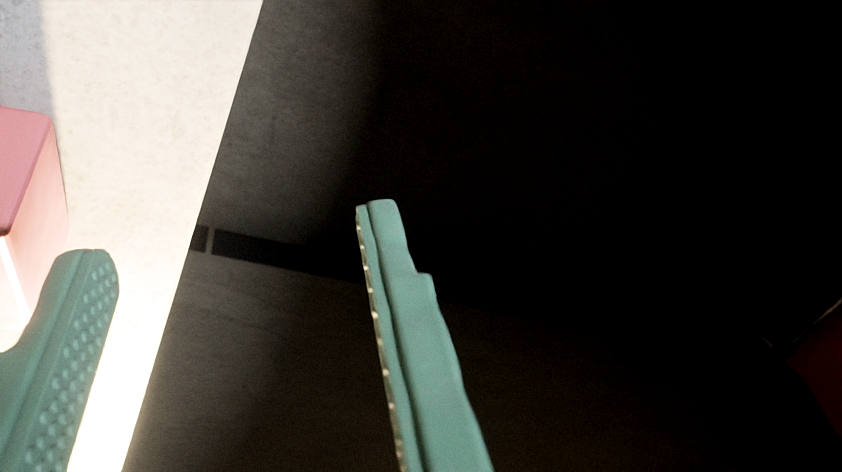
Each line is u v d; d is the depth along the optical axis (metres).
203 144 0.406
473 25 1.343
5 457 0.107
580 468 1.295
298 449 1.043
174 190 0.418
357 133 1.416
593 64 1.466
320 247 1.563
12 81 0.358
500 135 1.511
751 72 1.588
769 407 1.881
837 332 1.390
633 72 1.504
